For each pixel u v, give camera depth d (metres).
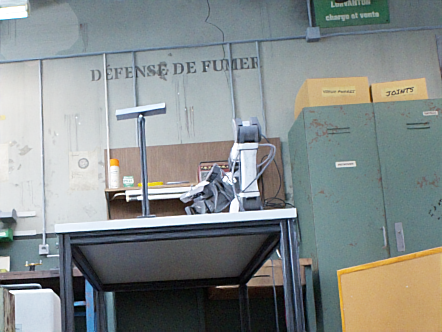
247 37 4.554
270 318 4.244
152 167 4.451
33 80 4.696
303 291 4.201
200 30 4.603
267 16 4.561
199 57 4.574
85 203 4.510
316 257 3.860
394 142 3.879
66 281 2.067
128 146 4.536
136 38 4.651
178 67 4.581
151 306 4.348
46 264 4.477
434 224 3.779
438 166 3.827
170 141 4.506
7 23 4.789
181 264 2.728
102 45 4.674
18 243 4.523
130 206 4.428
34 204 4.553
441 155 3.834
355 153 3.897
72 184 4.540
